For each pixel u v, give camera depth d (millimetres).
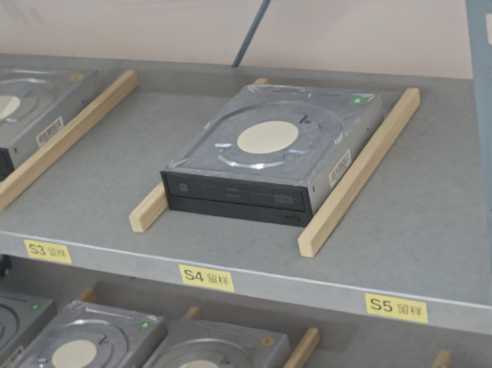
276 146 1002
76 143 1171
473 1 693
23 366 1354
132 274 991
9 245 1052
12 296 1483
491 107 728
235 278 932
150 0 1350
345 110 1037
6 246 1055
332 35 1258
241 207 979
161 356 1324
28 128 1130
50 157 1137
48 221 1047
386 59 1242
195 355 1310
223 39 1331
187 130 1149
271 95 1091
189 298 1478
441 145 1032
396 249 908
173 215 1015
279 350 1300
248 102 1087
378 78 1169
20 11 1459
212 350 1316
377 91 1145
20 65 1334
